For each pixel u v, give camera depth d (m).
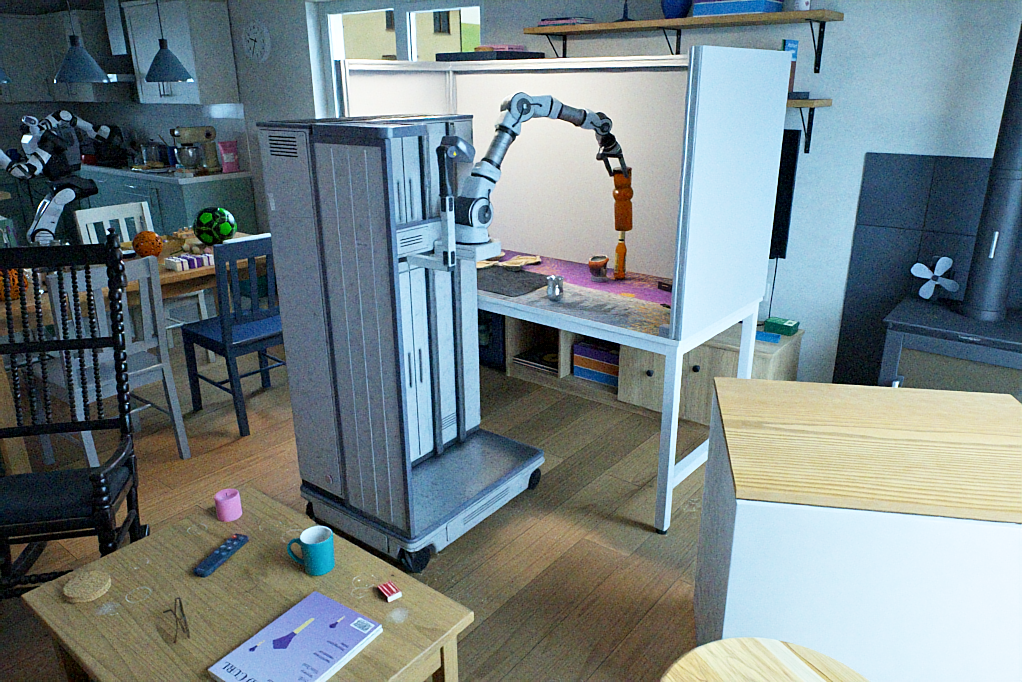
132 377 3.008
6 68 6.616
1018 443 1.666
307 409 2.534
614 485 2.997
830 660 1.277
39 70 6.826
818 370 3.409
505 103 2.534
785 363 3.270
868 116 2.993
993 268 2.562
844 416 1.805
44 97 6.896
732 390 1.960
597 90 3.133
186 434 3.460
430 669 1.659
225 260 3.164
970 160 2.805
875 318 3.178
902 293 3.083
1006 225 2.506
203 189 5.567
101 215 4.127
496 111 3.517
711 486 1.968
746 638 1.328
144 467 3.164
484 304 2.940
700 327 2.481
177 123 6.353
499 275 3.211
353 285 2.199
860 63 2.960
